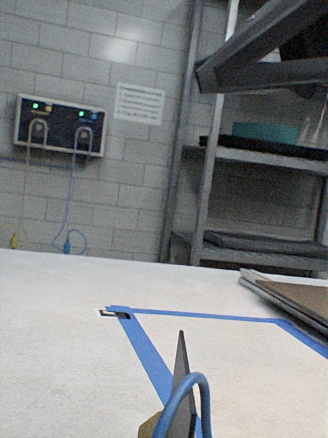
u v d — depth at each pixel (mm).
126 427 490
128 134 2583
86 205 2575
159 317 853
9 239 2514
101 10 2495
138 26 2539
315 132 2798
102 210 2595
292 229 2831
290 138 2375
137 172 2613
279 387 637
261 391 617
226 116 2682
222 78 270
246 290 1155
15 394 526
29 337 685
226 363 689
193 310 925
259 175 2757
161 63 2581
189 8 2583
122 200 2612
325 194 2814
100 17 2497
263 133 2374
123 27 2524
